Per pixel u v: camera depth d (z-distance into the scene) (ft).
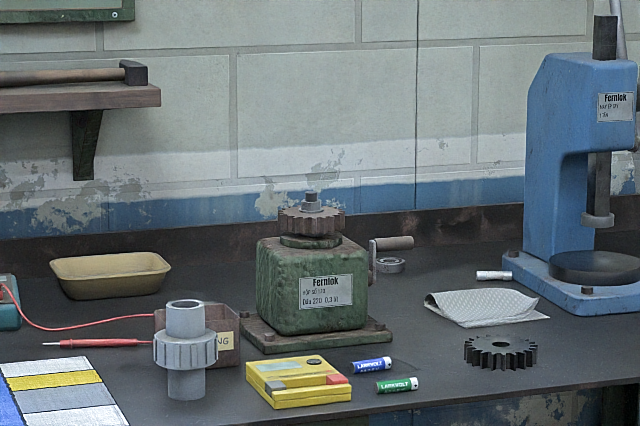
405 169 7.898
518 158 8.105
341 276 6.183
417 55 7.801
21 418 5.356
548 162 7.119
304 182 7.725
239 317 5.916
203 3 7.367
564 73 6.914
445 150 7.953
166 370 5.869
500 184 8.101
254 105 7.555
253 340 6.215
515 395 5.671
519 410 8.418
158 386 5.710
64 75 6.847
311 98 7.648
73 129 7.257
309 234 6.244
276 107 7.596
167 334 5.538
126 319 6.597
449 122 7.929
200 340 5.494
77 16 7.121
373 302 6.875
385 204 7.900
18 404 5.501
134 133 7.380
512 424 8.421
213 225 7.534
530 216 7.331
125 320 6.582
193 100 7.446
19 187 7.246
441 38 7.820
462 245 7.979
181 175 7.501
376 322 6.393
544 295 6.933
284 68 7.569
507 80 7.992
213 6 7.386
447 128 7.932
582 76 6.760
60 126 7.254
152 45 7.324
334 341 6.179
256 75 7.528
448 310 6.665
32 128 7.211
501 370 5.908
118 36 7.261
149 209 7.481
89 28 7.207
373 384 5.737
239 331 5.920
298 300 6.143
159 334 5.565
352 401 5.547
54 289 7.089
